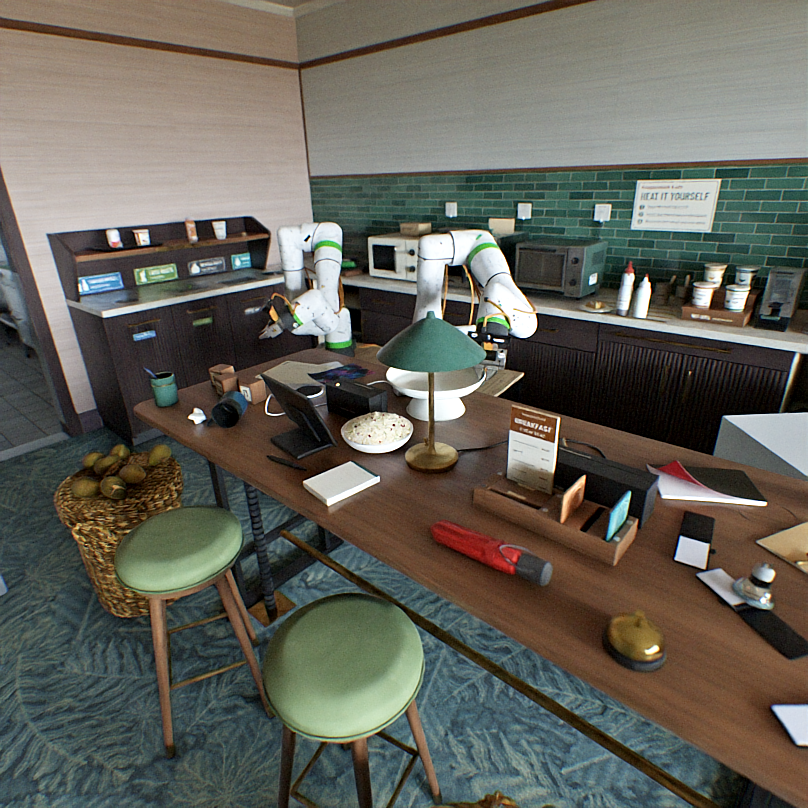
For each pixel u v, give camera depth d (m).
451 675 1.787
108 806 1.445
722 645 0.796
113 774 1.523
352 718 0.978
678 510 1.111
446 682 1.763
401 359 1.141
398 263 3.493
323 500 1.176
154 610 1.424
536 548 1.014
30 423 3.803
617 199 2.928
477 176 3.449
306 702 0.999
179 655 1.898
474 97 3.299
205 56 3.618
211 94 3.722
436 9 3.278
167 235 3.712
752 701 0.712
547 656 0.807
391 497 1.189
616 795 1.430
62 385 3.452
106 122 3.284
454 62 3.312
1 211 2.994
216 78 3.720
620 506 0.964
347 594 1.259
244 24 3.774
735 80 2.436
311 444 1.412
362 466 1.289
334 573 2.265
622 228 2.960
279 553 2.397
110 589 2.010
